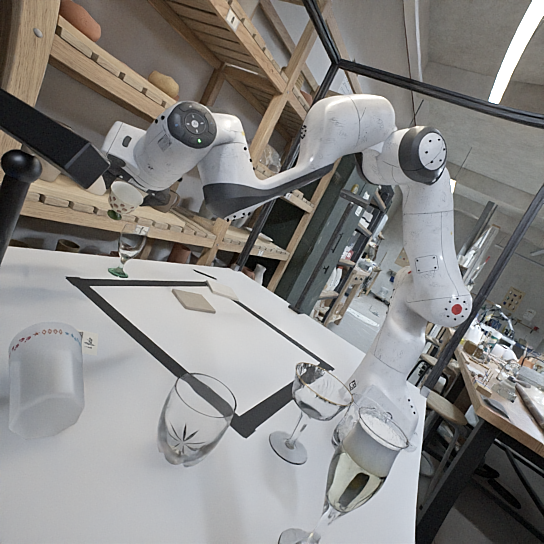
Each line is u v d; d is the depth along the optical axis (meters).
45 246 1.317
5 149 0.727
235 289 1.322
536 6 2.153
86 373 0.521
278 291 2.421
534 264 9.141
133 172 0.590
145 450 0.444
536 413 1.443
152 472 0.419
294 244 2.315
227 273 1.488
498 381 1.903
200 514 0.398
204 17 1.179
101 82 0.820
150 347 0.674
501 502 2.064
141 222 1.130
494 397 1.461
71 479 0.367
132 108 1.312
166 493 0.402
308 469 0.566
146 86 0.935
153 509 0.377
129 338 0.668
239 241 1.712
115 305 0.760
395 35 3.000
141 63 1.285
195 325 0.861
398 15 2.863
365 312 7.139
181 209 1.742
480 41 3.440
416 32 1.067
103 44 1.151
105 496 0.366
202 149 0.508
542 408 1.784
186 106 0.496
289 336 1.124
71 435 0.412
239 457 0.516
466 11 3.207
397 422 0.809
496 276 1.179
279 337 1.070
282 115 1.935
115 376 0.548
